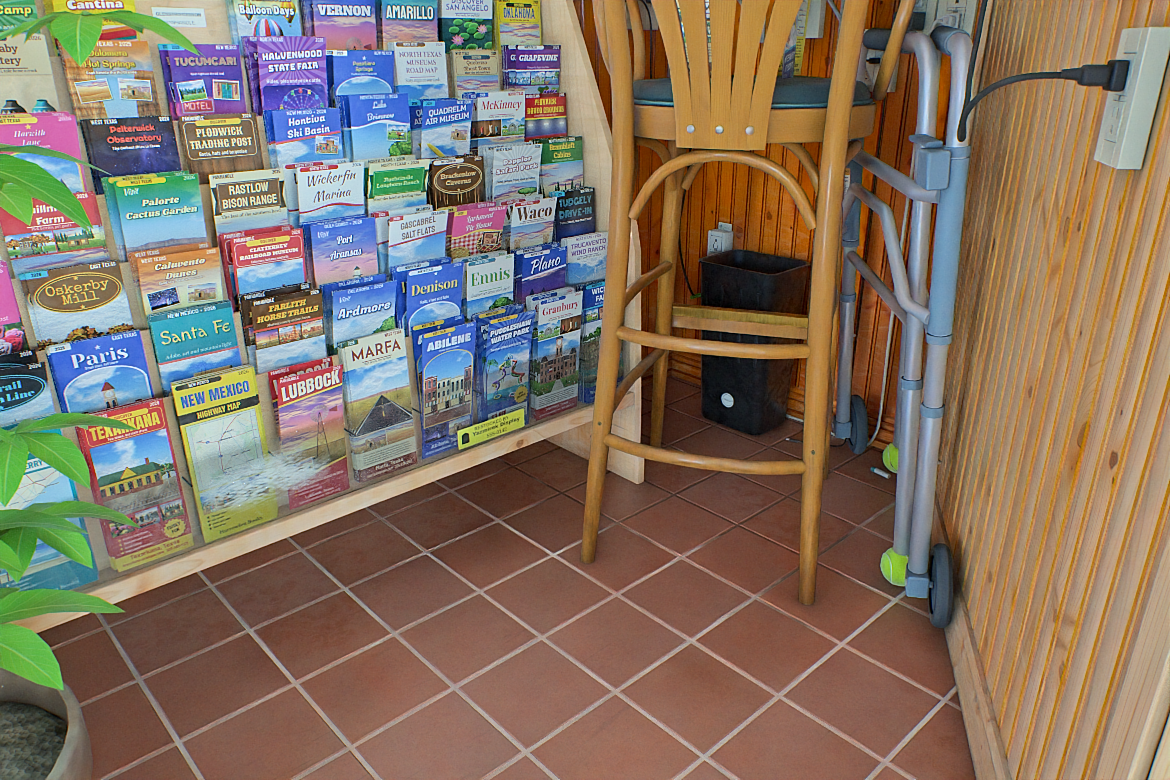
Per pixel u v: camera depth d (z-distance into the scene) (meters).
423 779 1.022
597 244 1.563
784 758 1.050
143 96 1.124
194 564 1.123
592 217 1.580
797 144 1.465
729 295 1.846
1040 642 0.882
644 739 1.080
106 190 1.068
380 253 1.308
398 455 1.341
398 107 1.320
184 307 1.111
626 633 1.276
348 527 1.562
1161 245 0.678
